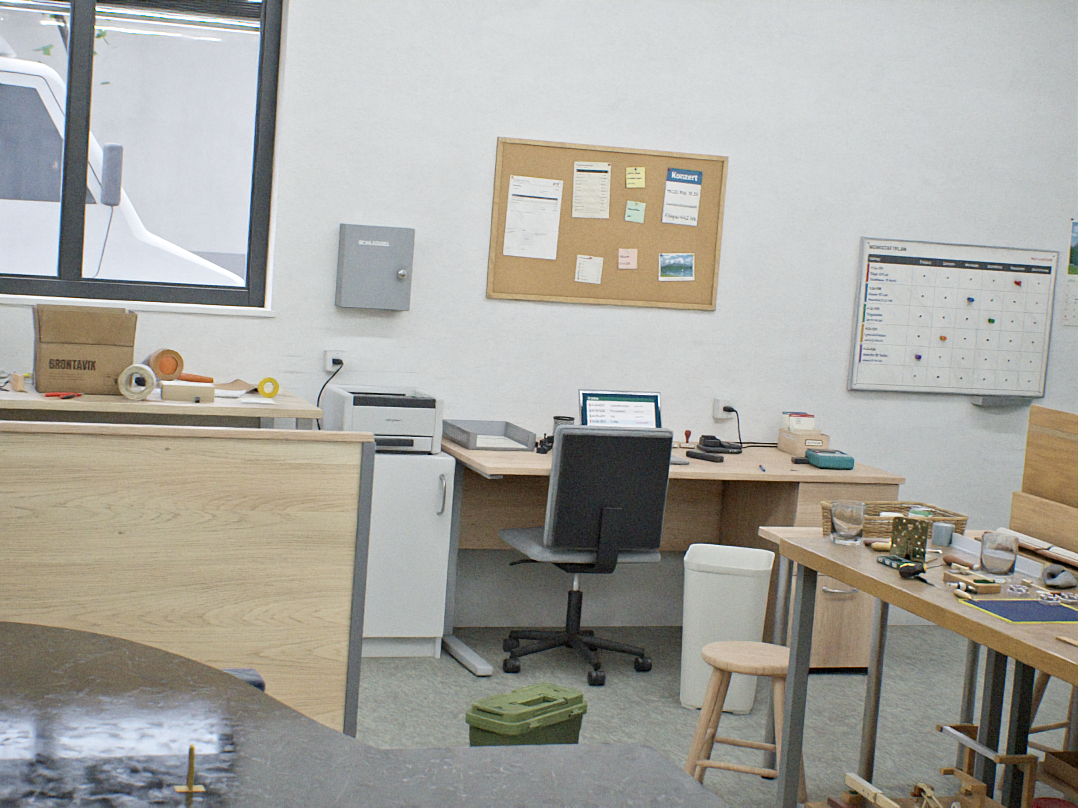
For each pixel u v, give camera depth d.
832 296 7.836
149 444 4.256
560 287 7.433
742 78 7.591
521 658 7.050
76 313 6.347
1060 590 4.509
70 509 4.216
